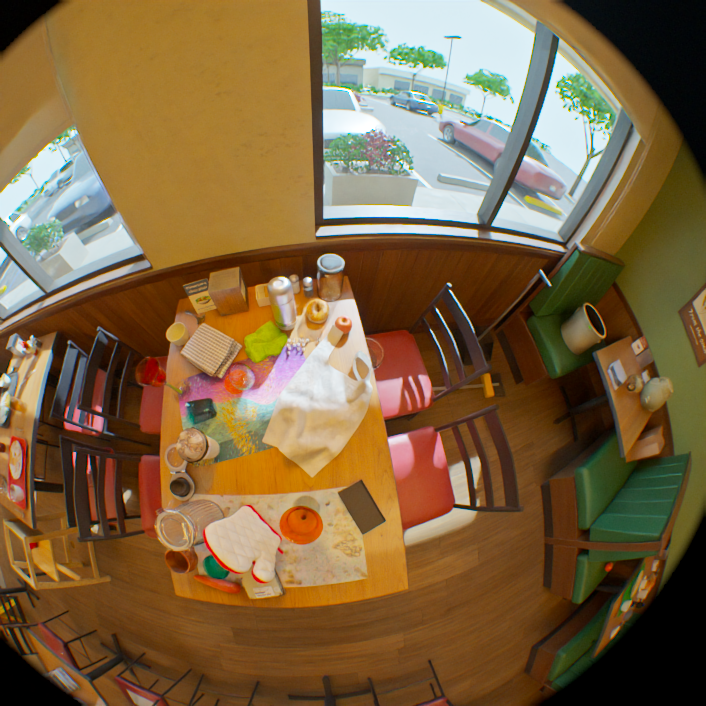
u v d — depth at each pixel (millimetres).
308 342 842
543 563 709
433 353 1612
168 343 1396
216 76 310
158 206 625
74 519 446
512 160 576
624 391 612
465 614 670
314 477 633
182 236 761
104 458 671
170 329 821
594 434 1119
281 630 747
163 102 330
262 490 615
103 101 242
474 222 896
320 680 470
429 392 1000
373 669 509
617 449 659
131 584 797
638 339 682
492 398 1421
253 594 420
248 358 818
